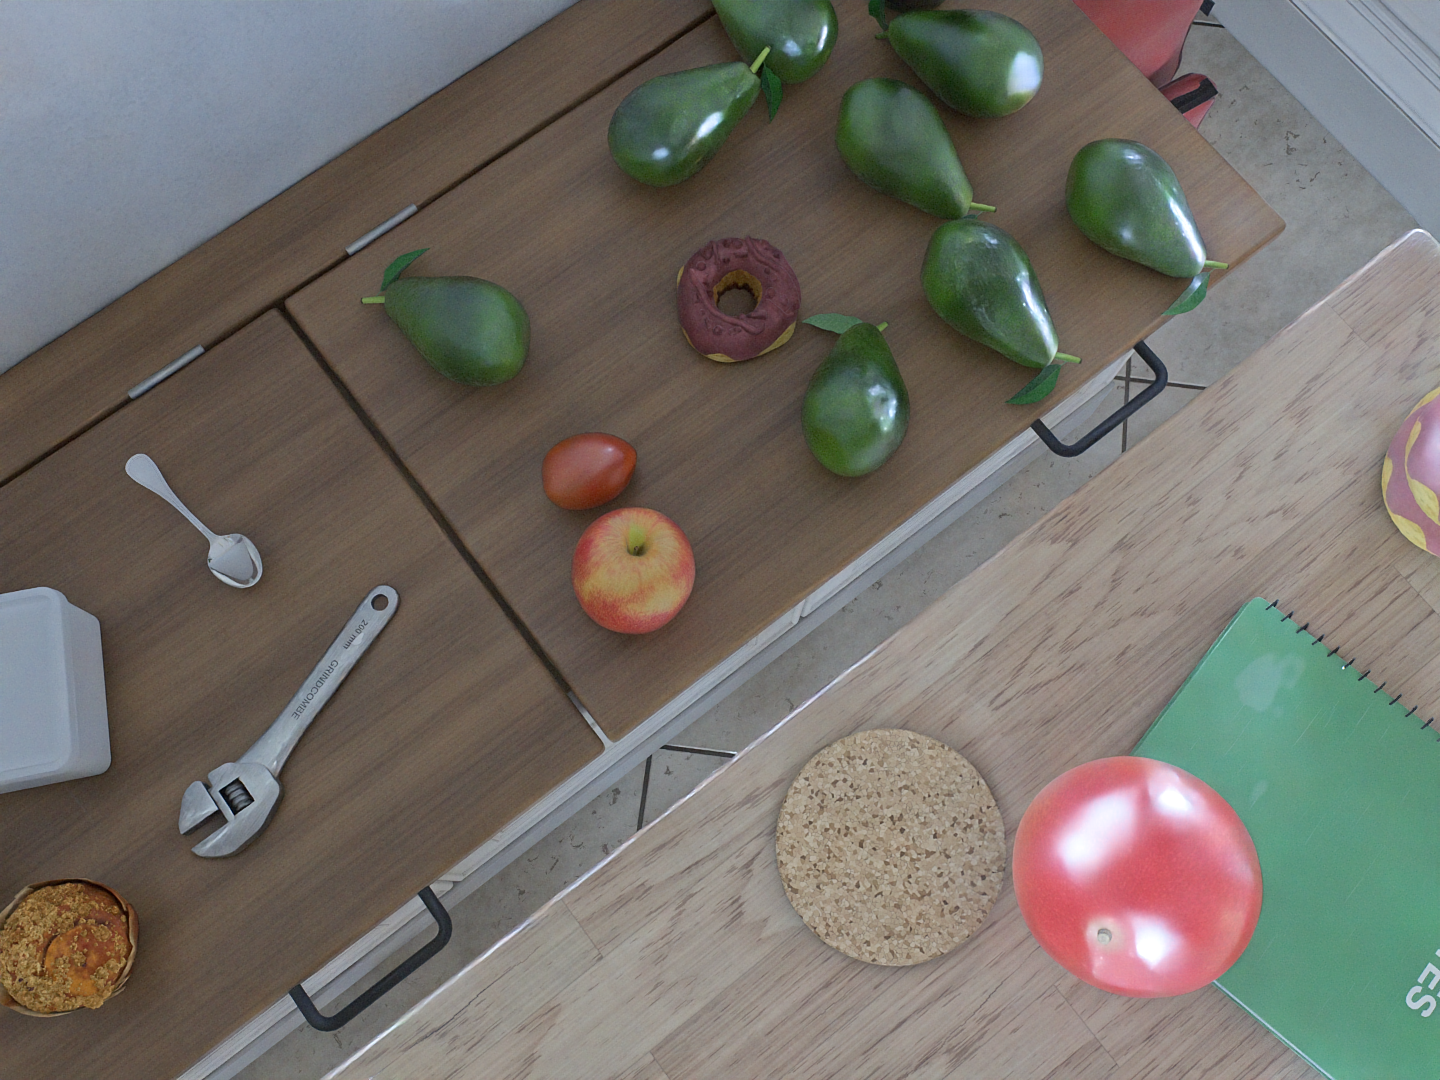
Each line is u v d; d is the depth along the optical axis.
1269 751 0.590
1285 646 0.602
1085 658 0.612
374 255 0.988
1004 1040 0.569
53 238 0.889
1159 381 0.977
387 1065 0.564
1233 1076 0.566
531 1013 0.570
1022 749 0.601
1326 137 1.542
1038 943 0.579
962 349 0.973
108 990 0.805
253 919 0.866
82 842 0.877
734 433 0.955
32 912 0.805
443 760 0.893
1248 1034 0.571
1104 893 0.496
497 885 1.318
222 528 0.933
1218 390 0.646
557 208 0.999
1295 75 1.532
